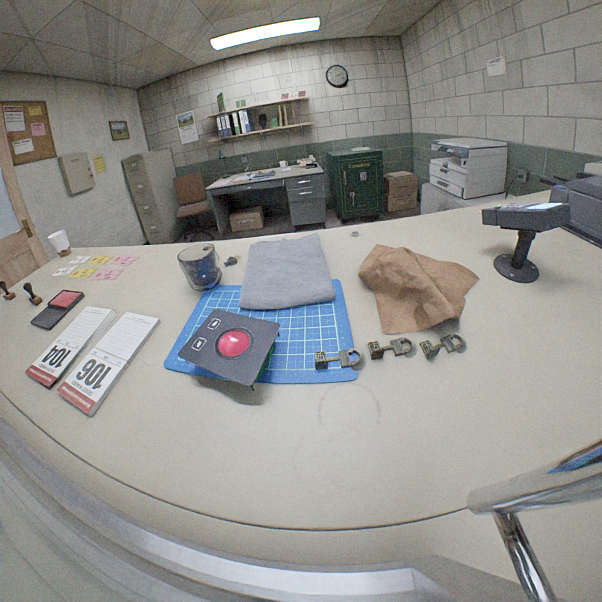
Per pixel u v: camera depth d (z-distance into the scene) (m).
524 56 0.781
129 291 0.476
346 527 0.068
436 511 0.058
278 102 2.627
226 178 2.938
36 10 0.663
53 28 0.896
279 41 2.400
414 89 2.392
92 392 0.200
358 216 2.571
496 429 0.097
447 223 0.525
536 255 0.288
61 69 1.452
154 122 3.049
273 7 1.584
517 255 0.277
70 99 1.739
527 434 0.074
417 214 2.483
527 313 0.197
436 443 0.115
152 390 0.228
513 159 1.117
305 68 2.632
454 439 0.110
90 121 2.048
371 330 0.289
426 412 0.150
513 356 0.157
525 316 0.195
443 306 0.234
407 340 0.248
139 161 2.530
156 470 0.122
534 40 0.660
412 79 2.370
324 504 0.091
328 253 0.527
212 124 2.990
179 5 1.269
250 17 1.706
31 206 1.311
